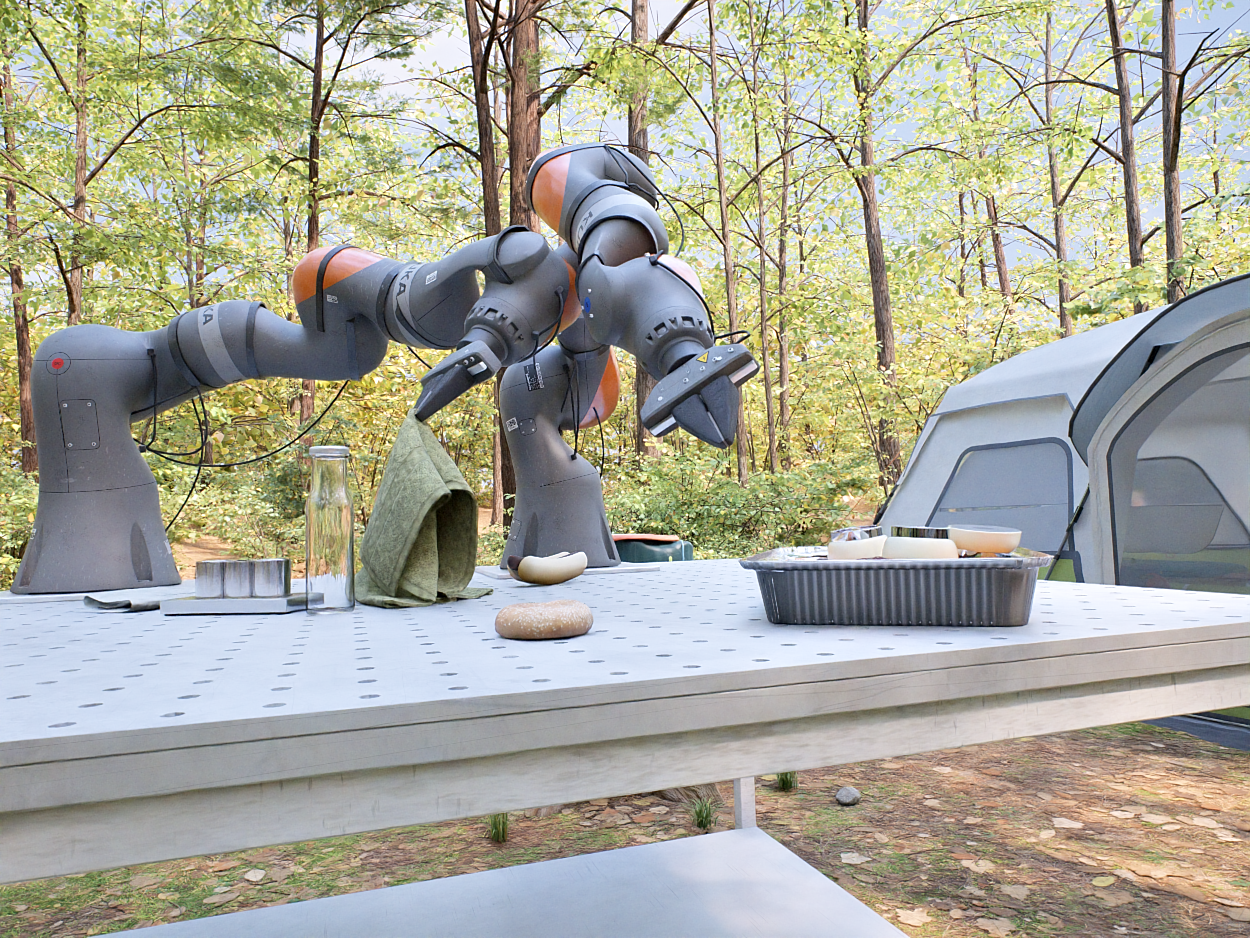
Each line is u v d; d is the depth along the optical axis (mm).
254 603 954
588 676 514
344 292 1320
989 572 672
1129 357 4094
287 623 858
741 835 1826
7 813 393
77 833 409
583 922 1450
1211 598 842
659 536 2967
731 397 938
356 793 453
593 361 1568
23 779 395
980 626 683
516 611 689
